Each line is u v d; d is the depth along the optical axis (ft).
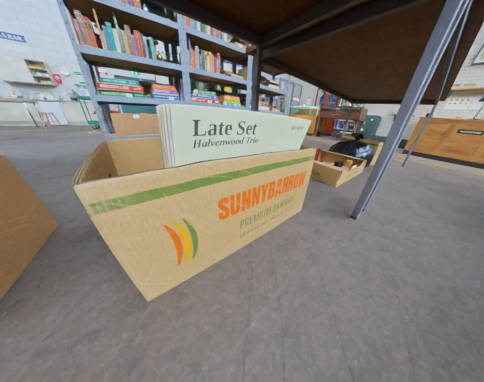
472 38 1.450
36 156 3.279
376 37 1.723
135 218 0.555
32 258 0.906
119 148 1.289
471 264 1.121
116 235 0.530
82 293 0.766
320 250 1.229
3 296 0.688
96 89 4.377
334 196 2.212
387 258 1.165
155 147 1.504
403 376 0.554
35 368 0.495
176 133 0.530
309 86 19.947
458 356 0.607
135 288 0.833
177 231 0.717
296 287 0.928
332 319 0.760
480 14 1.157
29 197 0.999
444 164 6.792
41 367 0.500
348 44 1.971
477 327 0.712
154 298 0.797
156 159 1.559
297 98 21.184
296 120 0.953
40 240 1.003
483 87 8.893
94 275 0.869
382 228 1.546
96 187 0.433
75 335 0.602
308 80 3.666
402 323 0.738
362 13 1.309
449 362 0.589
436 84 2.853
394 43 1.782
